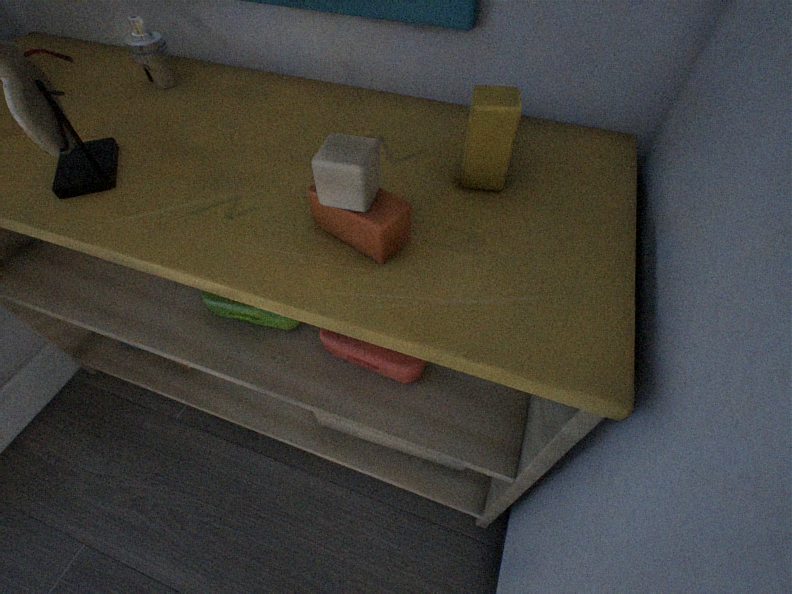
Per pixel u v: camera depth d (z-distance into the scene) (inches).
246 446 30.78
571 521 13.95
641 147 17.82
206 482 29.23
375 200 12.24
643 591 8.56
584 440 15.01
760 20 10.69
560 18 15.34
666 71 15.45
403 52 18.25
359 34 18.31
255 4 18.91
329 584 25.53
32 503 28.44
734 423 7.26
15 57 12.66
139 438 31.18
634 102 16.60
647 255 14.01
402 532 27.25
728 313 8.39
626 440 11.47
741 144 9.83
